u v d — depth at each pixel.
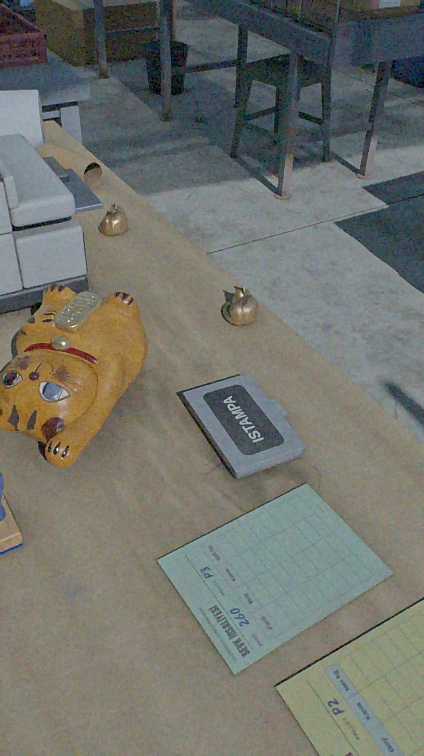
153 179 2.944
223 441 0.586
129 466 0.579
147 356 0.697
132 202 0.972
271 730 0.415
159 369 0.682
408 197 2.883
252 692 0.433
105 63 4.000
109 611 0.473
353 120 3.605
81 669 0.441
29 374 0.548
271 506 0.547
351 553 0.515
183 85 3.866
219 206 2.759
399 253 2.503
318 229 2.631
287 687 0.434
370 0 2.277
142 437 0.606
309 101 3.827
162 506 0.547
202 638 0.460
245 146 3.272
